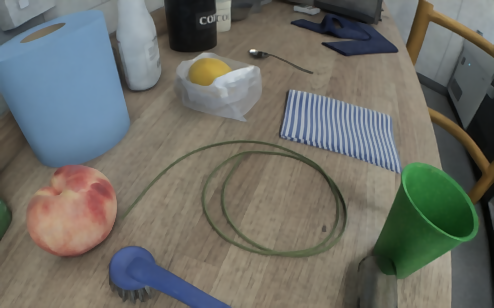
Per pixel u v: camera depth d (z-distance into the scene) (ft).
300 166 1.126
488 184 3.571
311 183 1.088
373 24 2.159
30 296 0.971
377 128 1.209
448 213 0.715
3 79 0.770
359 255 0.957
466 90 4.937
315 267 0.948
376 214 1.022
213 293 0.933
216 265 0.970
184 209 1.064
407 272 0.839
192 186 1.106
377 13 1.890
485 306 3.806
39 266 1.015
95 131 1.106
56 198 0.803
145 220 1.056
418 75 6.603
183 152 1.186
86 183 0.820
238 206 1.057
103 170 1.177
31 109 0.907
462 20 3.677
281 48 1.634
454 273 4.076
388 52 1.746
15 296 0.975
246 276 0.949
